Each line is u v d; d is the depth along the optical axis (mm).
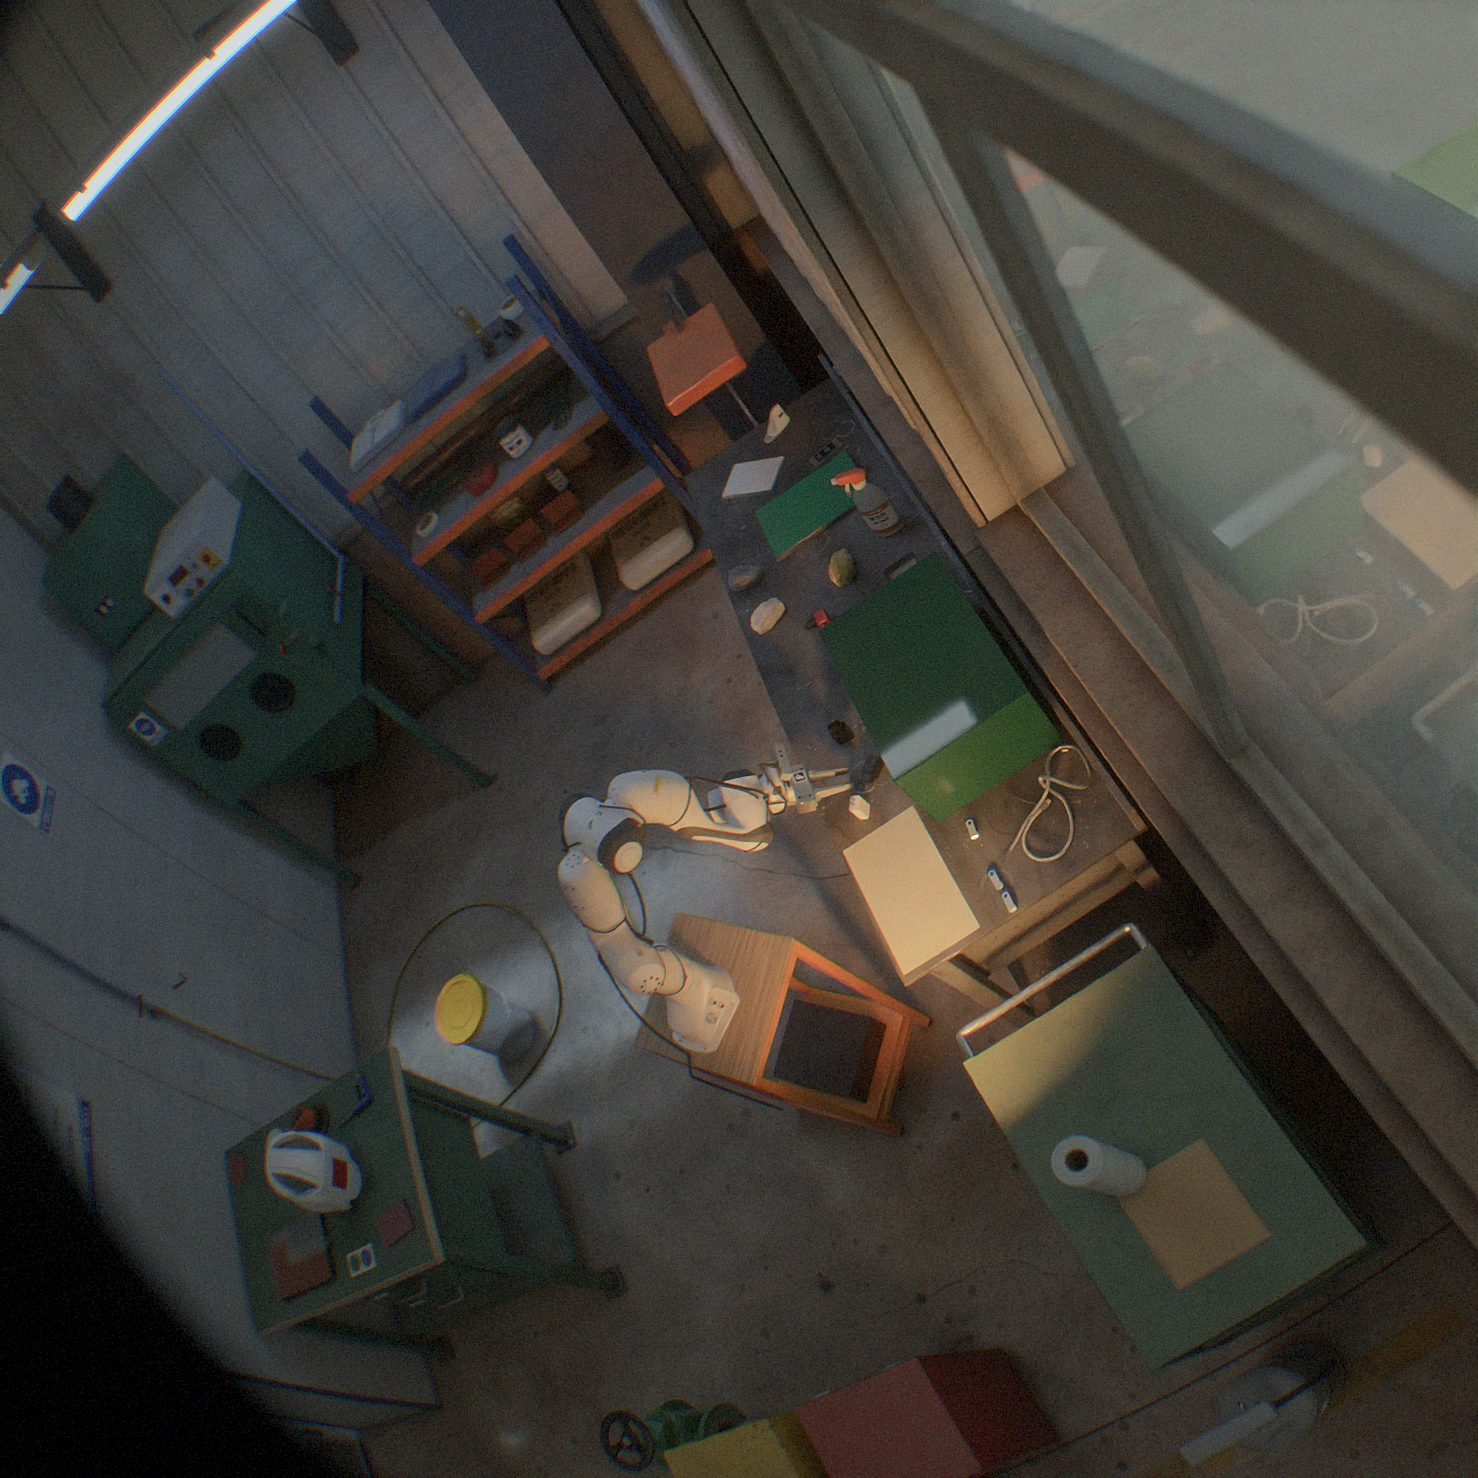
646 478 4059
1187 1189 1717
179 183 2718
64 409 2800
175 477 3283
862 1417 1754
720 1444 1742
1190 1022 1929
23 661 2523
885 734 2285
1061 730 2424
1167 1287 1602
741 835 2189
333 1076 3133
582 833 1900
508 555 4081
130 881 2625
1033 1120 1885
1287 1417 1524
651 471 4077
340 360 3512
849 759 2548
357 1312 2312
